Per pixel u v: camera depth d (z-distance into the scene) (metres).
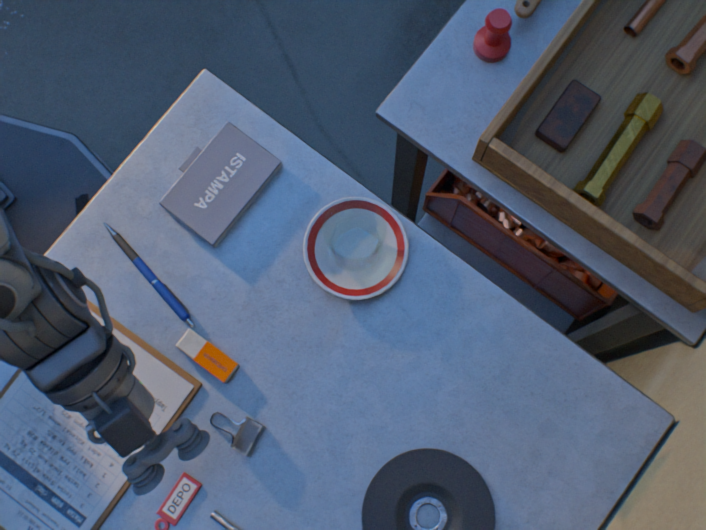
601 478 0.798
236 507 0.800
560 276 1.376
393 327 0.832
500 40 0.971
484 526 0.781
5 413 0.818
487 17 0.938
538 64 0.919
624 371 1.177
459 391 0.818
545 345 0.825
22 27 1.839
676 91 0.974
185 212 0.845
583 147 0.963
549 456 0.803
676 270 0.869
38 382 0.639
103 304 0.660
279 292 0.842
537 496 0.796
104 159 1.771
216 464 0.808
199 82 0.890
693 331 0.924
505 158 0.902
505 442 0.807
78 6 1.846
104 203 0.865
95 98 1.800
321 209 0.842
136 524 0.798
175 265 0.850
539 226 0.953
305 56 1.810
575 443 0.805
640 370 1.096
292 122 1.779
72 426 0.814
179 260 0.851
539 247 1.521
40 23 1.840
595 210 0.884
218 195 0.848
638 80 0.978
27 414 0.817
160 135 0.879
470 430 0.810
